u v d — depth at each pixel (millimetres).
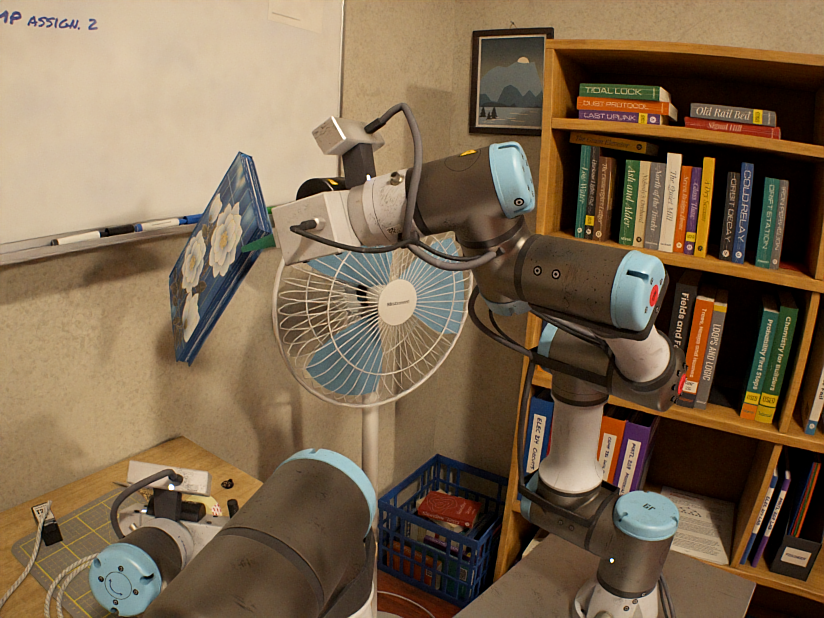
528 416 1279
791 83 942
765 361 955
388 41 1246
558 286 434
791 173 1048
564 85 1119
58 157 657
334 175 1164
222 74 868
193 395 962
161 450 874
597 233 1102
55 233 678
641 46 938
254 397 1097
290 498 301
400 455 1648
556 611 705
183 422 950
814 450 882
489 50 1425
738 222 935
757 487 1006
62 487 726
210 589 223
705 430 1283
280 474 330
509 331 1584
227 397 1035
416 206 448
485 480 1736
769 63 821
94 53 662
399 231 465
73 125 666
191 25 789
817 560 999
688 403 1054
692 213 989
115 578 372
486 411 1682
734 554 1021
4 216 605
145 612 218
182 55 792
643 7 1171
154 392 887
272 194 1026
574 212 1309
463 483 1790
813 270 868
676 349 558
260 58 928
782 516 1039
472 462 1751
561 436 667
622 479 1163
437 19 1400
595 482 676
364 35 1170
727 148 1023
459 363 1704
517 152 421
